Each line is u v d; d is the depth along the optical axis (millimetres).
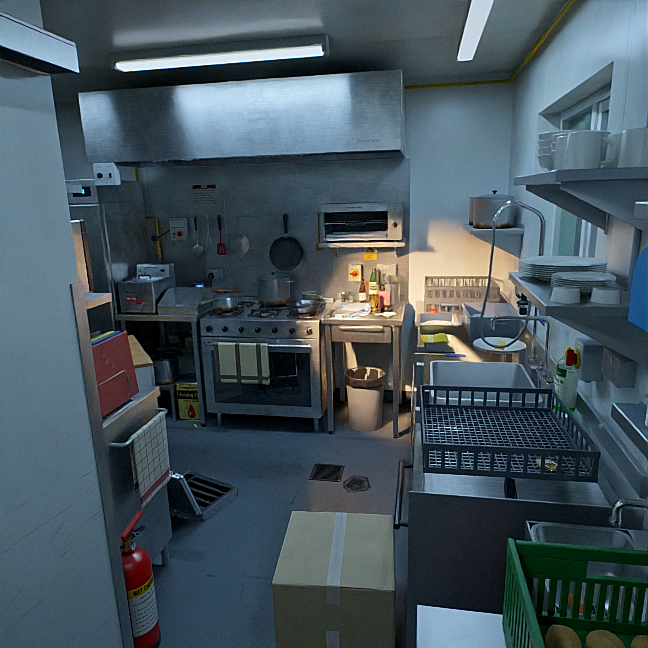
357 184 4018
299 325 3668
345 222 3885
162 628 2146
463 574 1574
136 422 2188
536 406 1974
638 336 1380
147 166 4158
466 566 1566
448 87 3737
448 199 3922
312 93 3160
